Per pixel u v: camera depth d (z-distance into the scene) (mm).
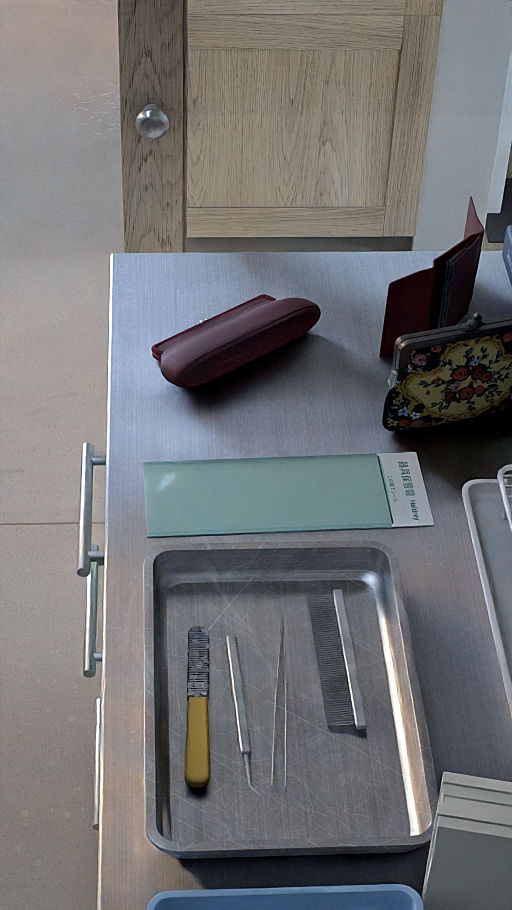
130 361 1454
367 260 1586
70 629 2342
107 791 1099
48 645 2317
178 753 1124
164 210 1732
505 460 1368
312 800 1097
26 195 3206
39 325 2887
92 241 3092
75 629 2342
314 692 1169
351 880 1052
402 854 1068
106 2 3851
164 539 1284
